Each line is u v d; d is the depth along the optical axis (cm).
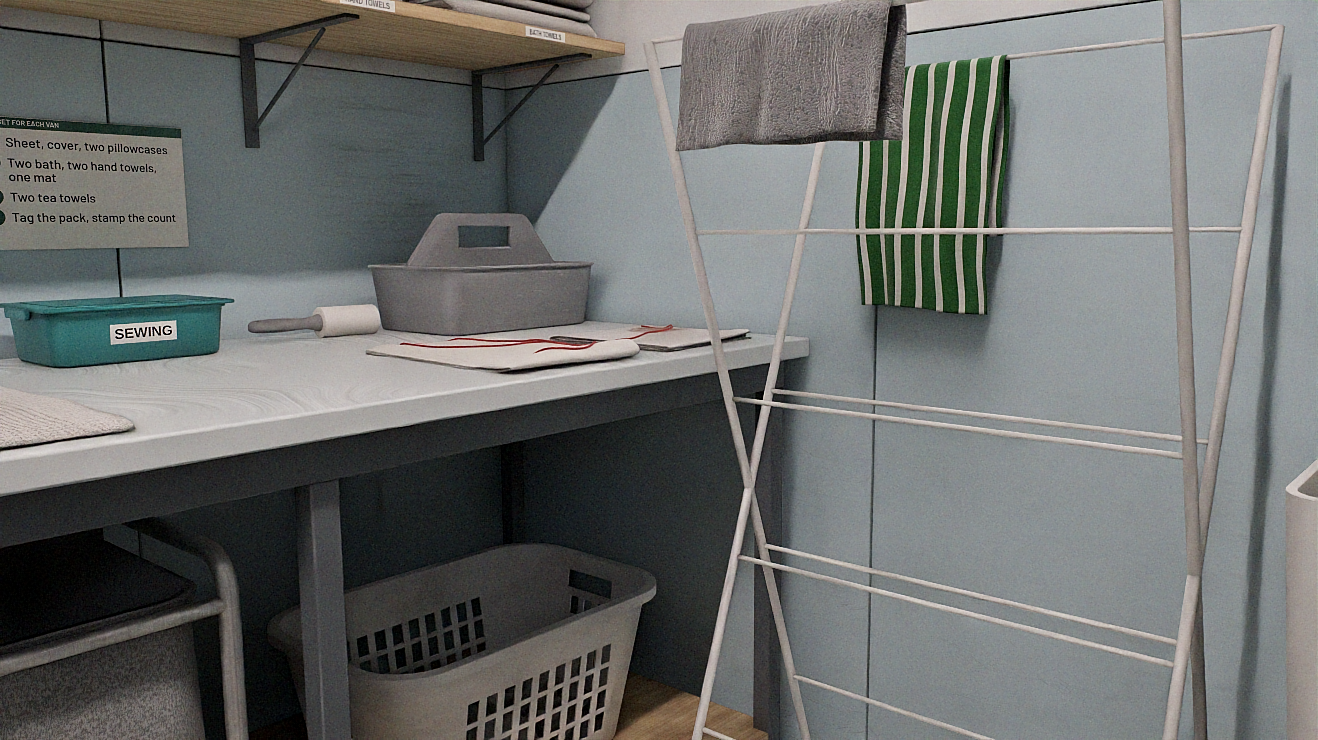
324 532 110.6
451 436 122.3
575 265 194.9
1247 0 128.3
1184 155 95.7
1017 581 155.8
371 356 150.5
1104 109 140.6
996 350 154.1
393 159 199.1
